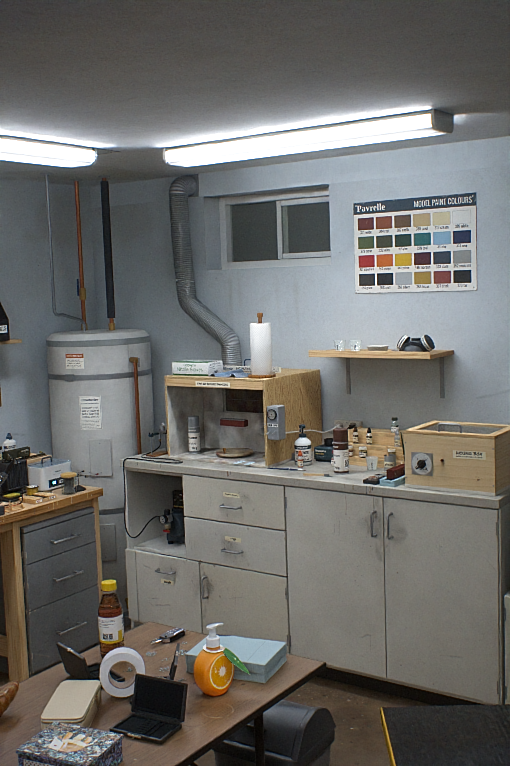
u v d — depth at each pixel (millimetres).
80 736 1953
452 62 2532
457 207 4068
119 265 5226
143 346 4836
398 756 2144
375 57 2444
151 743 2029
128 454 4782
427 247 4167
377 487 3740
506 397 4040
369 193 4305
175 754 1977
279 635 4099
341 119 3369
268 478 4039
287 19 2062
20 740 2063
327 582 3927
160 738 2032
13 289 4863
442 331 4175
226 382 4255
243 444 4583
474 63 2553
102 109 3025
